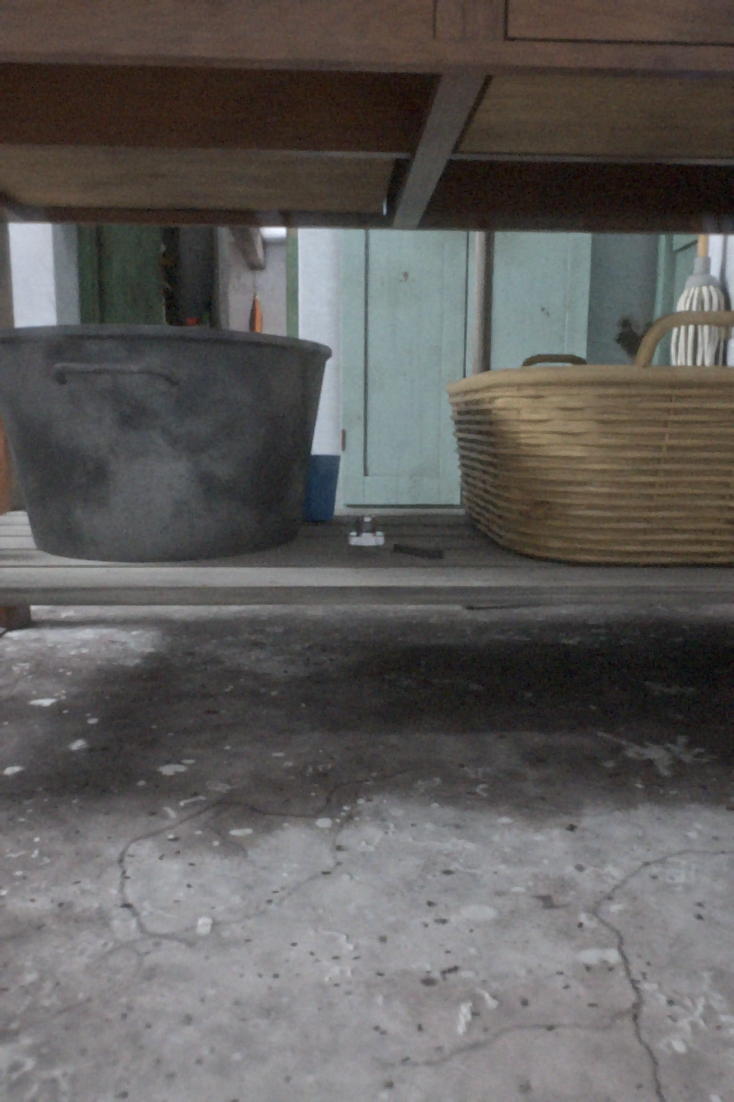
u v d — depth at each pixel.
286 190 1.232
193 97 1.029
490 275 1.579
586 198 1.378
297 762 0.881
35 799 0.793
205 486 0.904
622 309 2.872
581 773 0.858
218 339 0.850
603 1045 0.486
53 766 0.867
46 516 0.933
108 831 0.732
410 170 1.059
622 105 0.891
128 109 1.027
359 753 0.906
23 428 0.906
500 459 0.962
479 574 0.855
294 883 0.652
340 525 1.258
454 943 0.579
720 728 0.987
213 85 1.028
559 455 0.876
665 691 1.120
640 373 0.832
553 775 0.853
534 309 2.727
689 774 0.858
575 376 0.842
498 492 0.990
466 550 1.011
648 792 0.816
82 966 0.554
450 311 2.708
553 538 0.918
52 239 2.947
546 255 2.702
